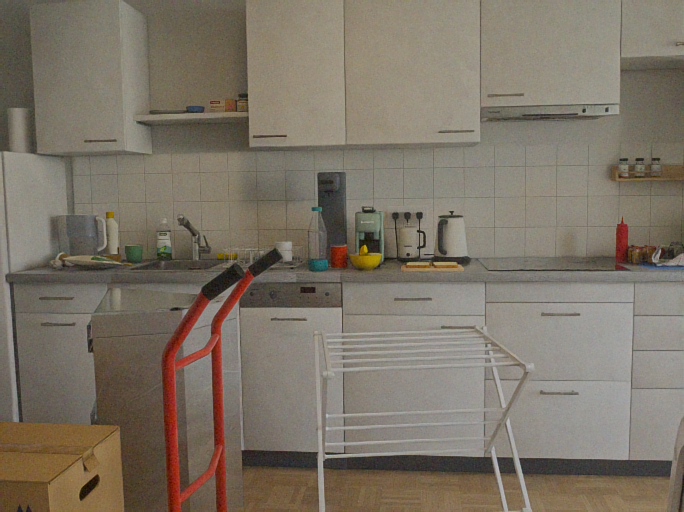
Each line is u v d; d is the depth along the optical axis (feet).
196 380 6.902
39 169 10.422
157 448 6.735
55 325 9.511
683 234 10.374
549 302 8.872
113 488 5.151
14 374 9.736
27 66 11.272
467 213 10.704
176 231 11.256
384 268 9.425
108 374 6.541
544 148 10.474
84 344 9.618
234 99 10.554
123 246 11.385
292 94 9.758
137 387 6.628
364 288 9.092
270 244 11.103
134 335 6.581
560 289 8.810
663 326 8.713
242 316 9.318
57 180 10.950
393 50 9.540
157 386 6.680
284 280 9.074
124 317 6.530
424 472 9.452
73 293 9.558
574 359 8.882
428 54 9.493
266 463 9.741
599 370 8.860
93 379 9.657
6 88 11.352
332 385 9.277
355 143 9.731
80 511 4.639
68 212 11.452
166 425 4.098
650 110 10.263
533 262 9.770
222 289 3.916
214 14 10.842
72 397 9.722
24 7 11.175
